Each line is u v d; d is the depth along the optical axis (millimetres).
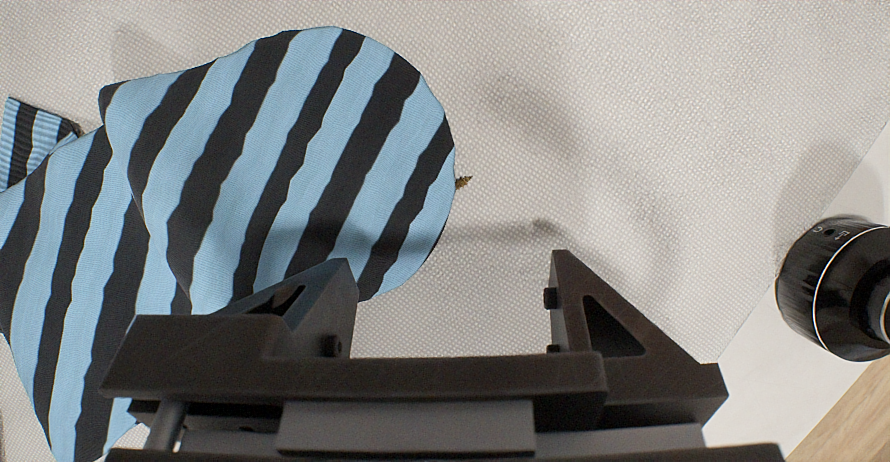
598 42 154
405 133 157
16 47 154
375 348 173
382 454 70
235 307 103
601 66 156
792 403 178
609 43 154
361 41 153
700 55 155
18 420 180
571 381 73
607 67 156
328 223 163
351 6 153
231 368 78
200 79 153
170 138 141
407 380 75
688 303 169
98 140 156
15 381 177
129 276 163
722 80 156
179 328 85
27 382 157
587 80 157
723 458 62
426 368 76
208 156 150
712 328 171
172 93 146
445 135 156
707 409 97
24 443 182
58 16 153
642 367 99
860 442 1203
